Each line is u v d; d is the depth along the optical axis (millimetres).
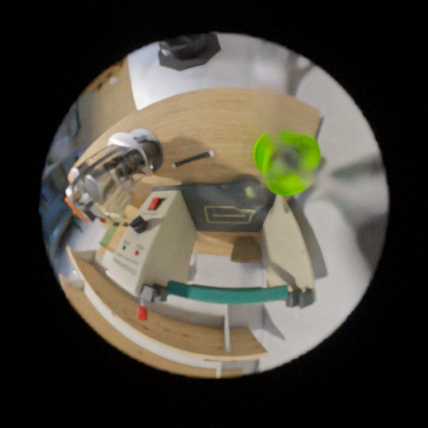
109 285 300
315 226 174
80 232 604
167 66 91
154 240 151
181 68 107
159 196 240
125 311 161
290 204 298
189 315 305
